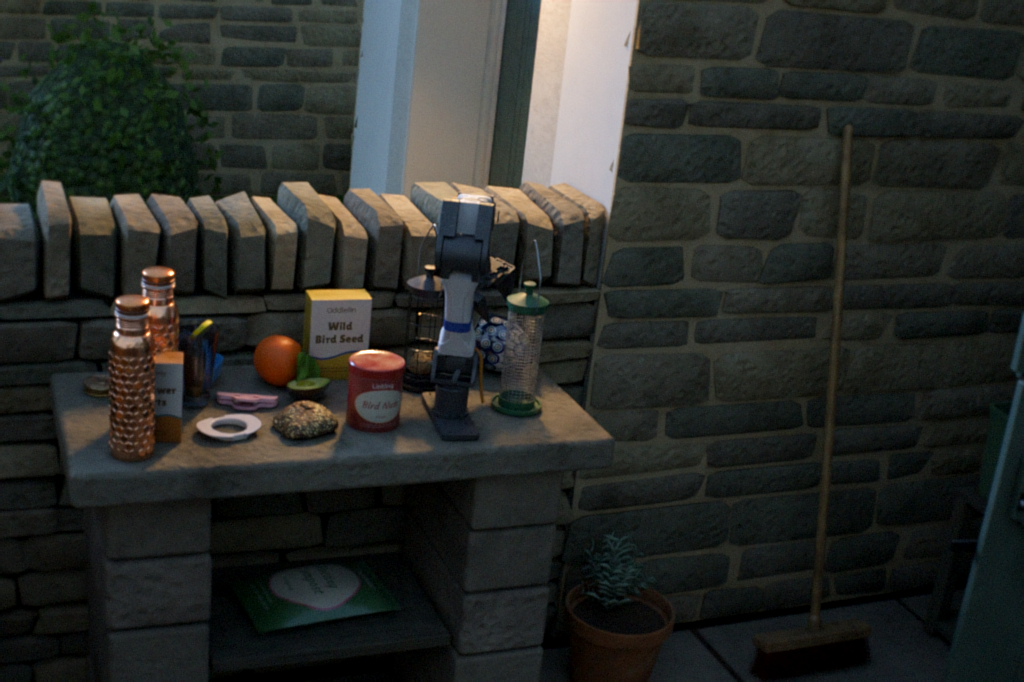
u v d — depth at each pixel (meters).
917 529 3.733
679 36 2.923
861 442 3.530
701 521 3.414
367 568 2.928
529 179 3.430
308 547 3.065
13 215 2.666
